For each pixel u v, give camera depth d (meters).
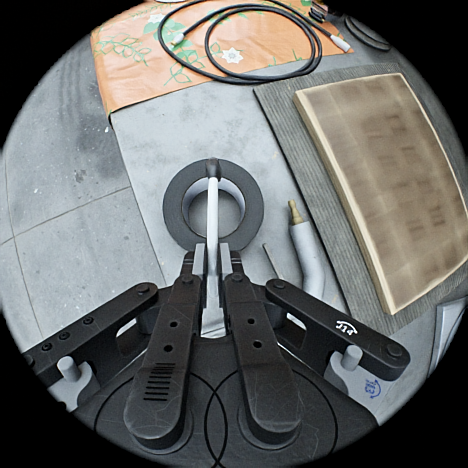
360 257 0.301
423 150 0.310
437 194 0.302
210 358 0.061
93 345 0.064
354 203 0.290
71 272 1.124
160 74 0.322
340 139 0.299
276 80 0.327
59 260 1.126
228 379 0.055
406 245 0.289
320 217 0.304
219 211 0.306
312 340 0.077
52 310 1.092
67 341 0.060
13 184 1.149
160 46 0.329
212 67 0.330
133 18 0.333
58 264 1.123
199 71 0.320
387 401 0.290
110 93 0.311
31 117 1.204
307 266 0.281
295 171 0.310
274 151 0.321
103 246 1.153
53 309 1.093
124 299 0.081
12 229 1.124
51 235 1.137
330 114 0.302
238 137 0.320
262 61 0.338
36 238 1.128
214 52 0.334
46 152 1.187
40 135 1.195
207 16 0.335
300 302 0.084
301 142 0.316
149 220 0.298
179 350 0.056
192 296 0.085
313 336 0.077
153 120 0.314
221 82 0.329
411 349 0.302
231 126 0.321
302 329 0.095
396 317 0.295
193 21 0.340
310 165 0.313
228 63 0.333
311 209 0.305
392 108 0.314
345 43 0.343
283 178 0.317
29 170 1.167
